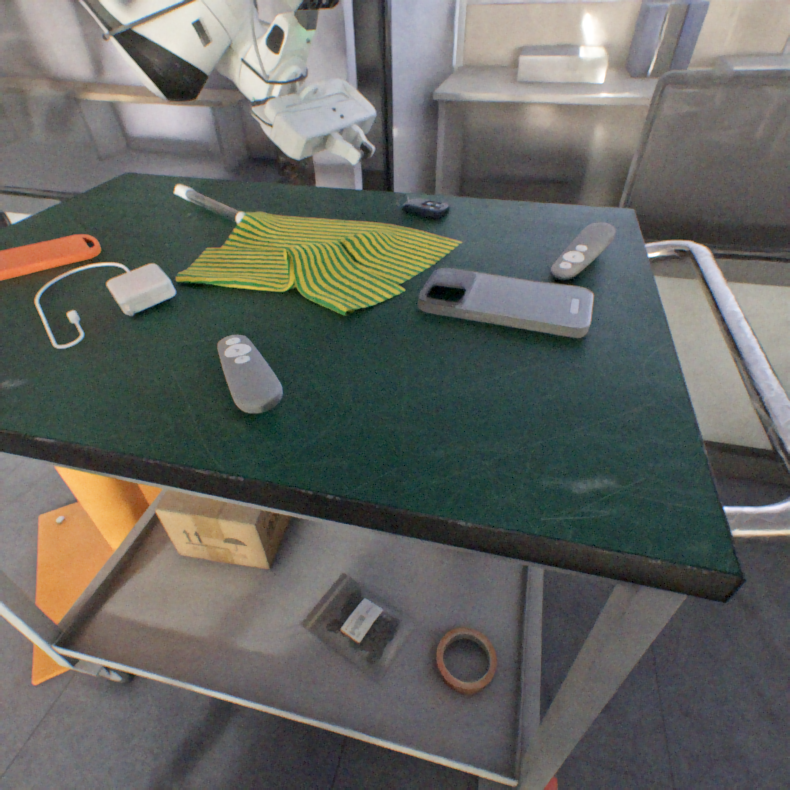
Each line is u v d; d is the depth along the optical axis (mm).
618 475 342
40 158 3805
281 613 885
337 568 951
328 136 684
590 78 1765
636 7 1910
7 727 938
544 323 470
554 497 328
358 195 778
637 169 1155
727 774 869
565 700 488
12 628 1076
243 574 944
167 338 478
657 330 478
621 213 706
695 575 291
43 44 3652
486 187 2449
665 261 1046
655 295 529
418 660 821
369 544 990
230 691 790
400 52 1381
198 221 704
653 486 334
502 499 328
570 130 2209
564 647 1027
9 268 573
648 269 574
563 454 357
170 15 580
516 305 493
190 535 917
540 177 2361
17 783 875
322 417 390
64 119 3977
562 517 316
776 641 1035
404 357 450
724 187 1109
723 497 1313
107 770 883
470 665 814
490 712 763
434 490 334
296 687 793
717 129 1041
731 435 1320
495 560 959
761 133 1027
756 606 1090
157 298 517
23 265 578
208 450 365
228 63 685
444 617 876
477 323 491
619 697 956
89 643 851
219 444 369
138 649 841
